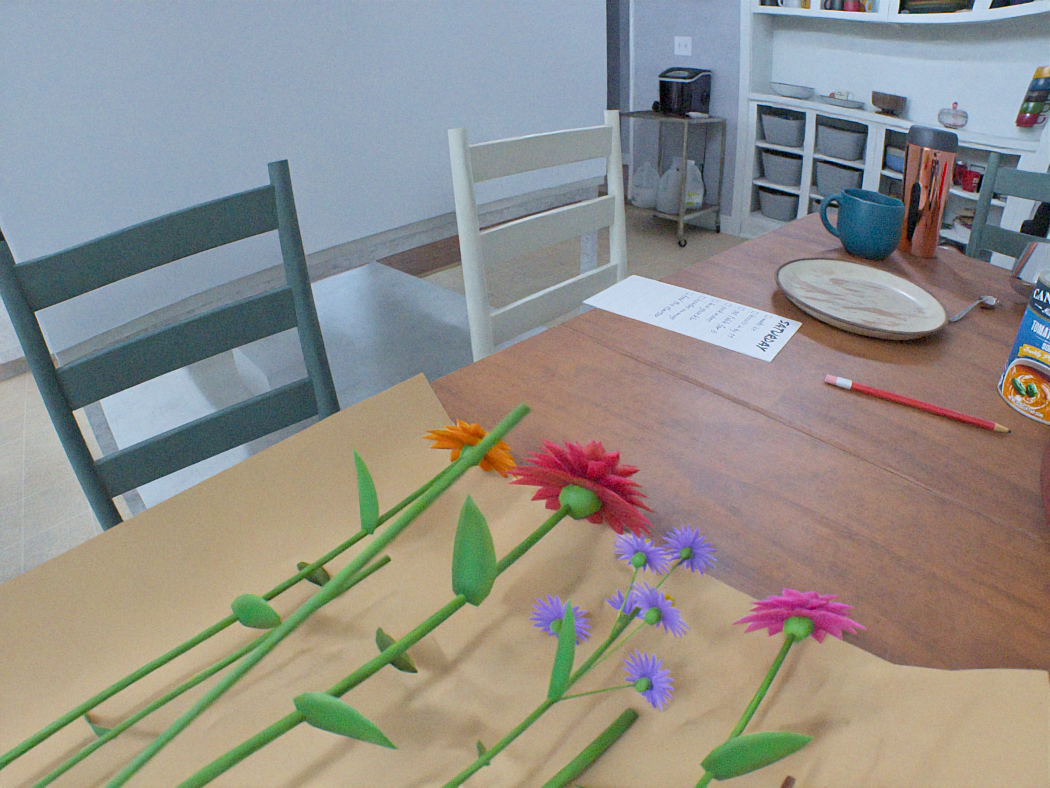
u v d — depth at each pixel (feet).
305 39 2.512
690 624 0.851
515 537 1.041
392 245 3.462
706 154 10.683
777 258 2.351
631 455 1.247
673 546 0.960
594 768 0.647
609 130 3.138
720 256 2.361
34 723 0.646
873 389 1.392
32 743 0.578
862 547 0.957
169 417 4.499
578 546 1.018
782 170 9.760
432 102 3.215
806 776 0.593
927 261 2.409
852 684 0.706
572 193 4.439
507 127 3.685
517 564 0.986
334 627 0.861
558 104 3.925
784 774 0.601
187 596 0.869
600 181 4.574
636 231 11.084
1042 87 6.376
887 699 0.666
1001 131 7.132
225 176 2.519
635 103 11.373
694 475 1.179
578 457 0.929
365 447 1.177
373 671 0.693
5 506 4.384
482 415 1.397
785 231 2.715
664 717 0.711
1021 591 0.800
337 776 0.627
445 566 0.981
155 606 0.830
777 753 0.528
